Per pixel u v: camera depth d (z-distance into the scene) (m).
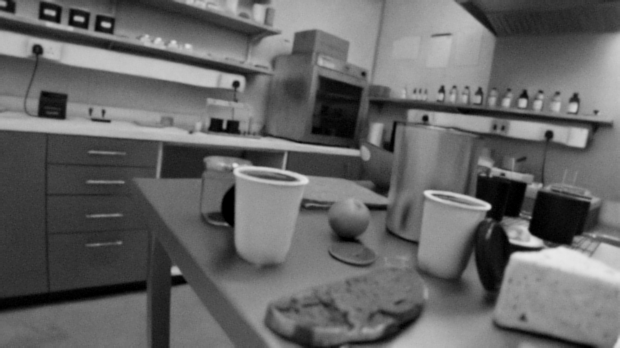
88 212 1.410
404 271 0.340
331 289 0.276
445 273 0.363
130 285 1.676
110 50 1.795
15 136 1.169
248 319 0.241
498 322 0.272
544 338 0.258
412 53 2.884
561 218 0.511
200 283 0.313
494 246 0.340
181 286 1.846
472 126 2.260
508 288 0.267
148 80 1.977
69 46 1.504
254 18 2.135
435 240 0.363
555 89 1.997
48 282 1.357
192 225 0.414
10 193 1.193
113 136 1.421
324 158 2.285
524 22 1.992
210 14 1.942
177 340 1.384
